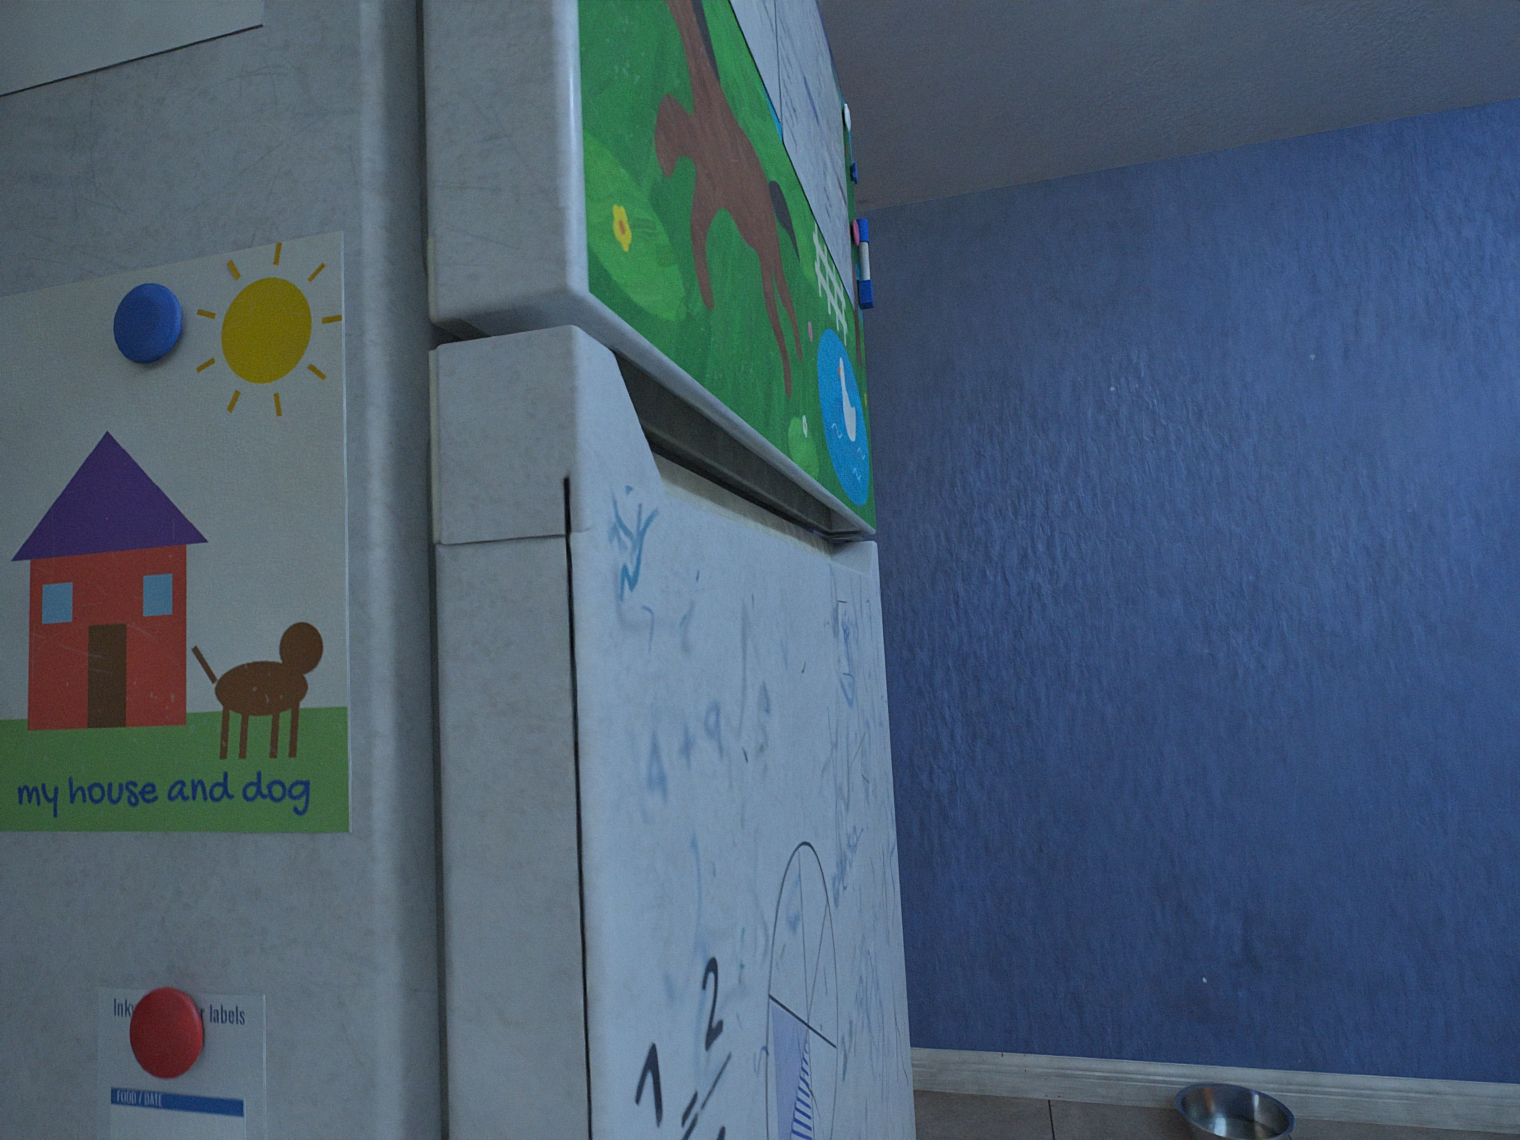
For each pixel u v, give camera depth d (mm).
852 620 853
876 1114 775
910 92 1729
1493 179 1866
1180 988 1911
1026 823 2013
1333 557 1893
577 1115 279
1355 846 1847
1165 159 2035
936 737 2076
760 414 543
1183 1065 1895
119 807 332
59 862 339
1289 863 1875
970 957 2024
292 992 309
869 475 1075
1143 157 2023
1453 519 1842
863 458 1030
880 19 1517
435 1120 316
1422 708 1833
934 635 2094
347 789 307
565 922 285
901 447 2144
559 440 297
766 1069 447
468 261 311
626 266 343
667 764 347
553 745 290
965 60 1640
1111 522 2011
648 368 384
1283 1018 1858
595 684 292
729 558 454
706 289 448
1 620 353
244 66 343
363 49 329
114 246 353
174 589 332
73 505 348
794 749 567
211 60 347
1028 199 2108
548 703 292
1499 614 1810
